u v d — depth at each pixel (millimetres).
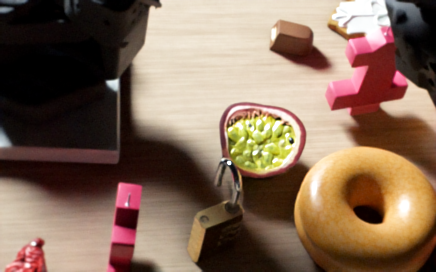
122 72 797
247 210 810
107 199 796
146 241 783
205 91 859
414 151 861
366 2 923
